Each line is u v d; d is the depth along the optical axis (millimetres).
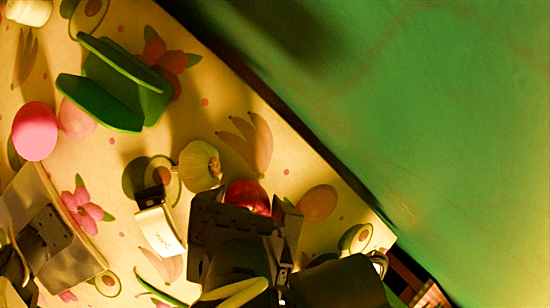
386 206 365
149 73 234
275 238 201
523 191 52
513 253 81
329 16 83
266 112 302
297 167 341
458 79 54
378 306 101
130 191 270
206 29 279
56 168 220
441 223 177
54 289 238
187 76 257
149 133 260
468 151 75
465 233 139
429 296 756
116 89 224
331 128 242
